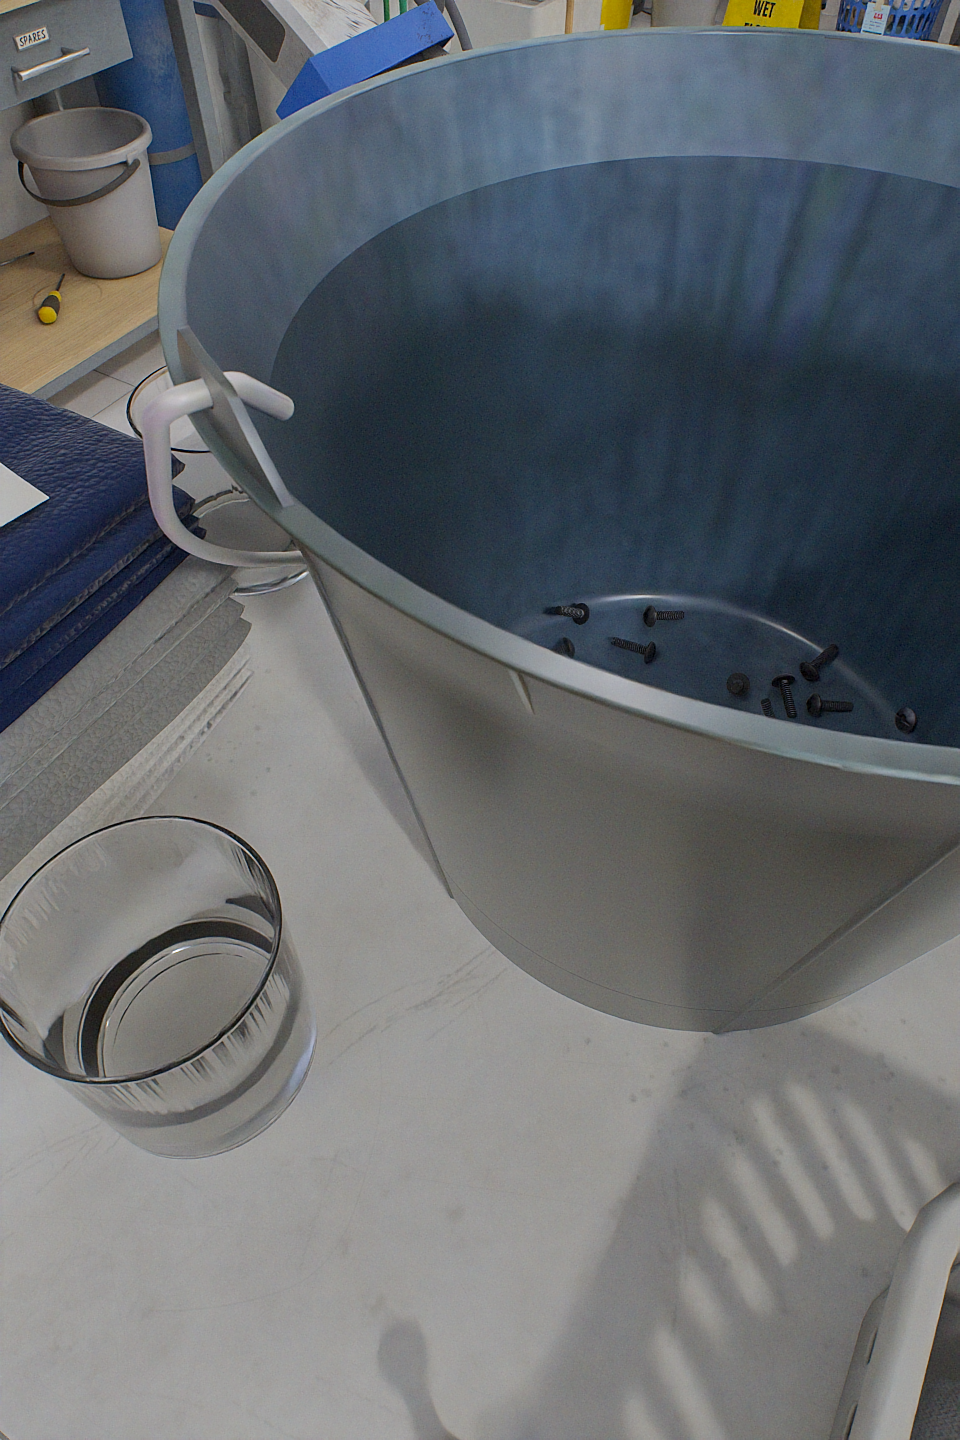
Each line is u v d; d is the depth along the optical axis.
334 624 0.227
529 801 0.209
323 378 0.290
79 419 0.349
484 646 0.142
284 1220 0.304
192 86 1.868
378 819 0.400
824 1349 0.284
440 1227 0.303
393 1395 0.276
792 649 0.456
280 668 0.453
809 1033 0.344
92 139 2.042
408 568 0.373
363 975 0.356
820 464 0.408
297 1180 0.312
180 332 0.168
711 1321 0.288
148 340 2.272
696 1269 0.297
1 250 2.152
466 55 0.304
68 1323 0.286
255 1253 0.298
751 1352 0.283
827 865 0.186
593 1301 0.291
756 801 0.166
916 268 0.347
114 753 0.352
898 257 0.348
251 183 0.252
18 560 0.292
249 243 0.250
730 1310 0.290
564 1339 0.285
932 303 0.350
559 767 0.186
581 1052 0.339
